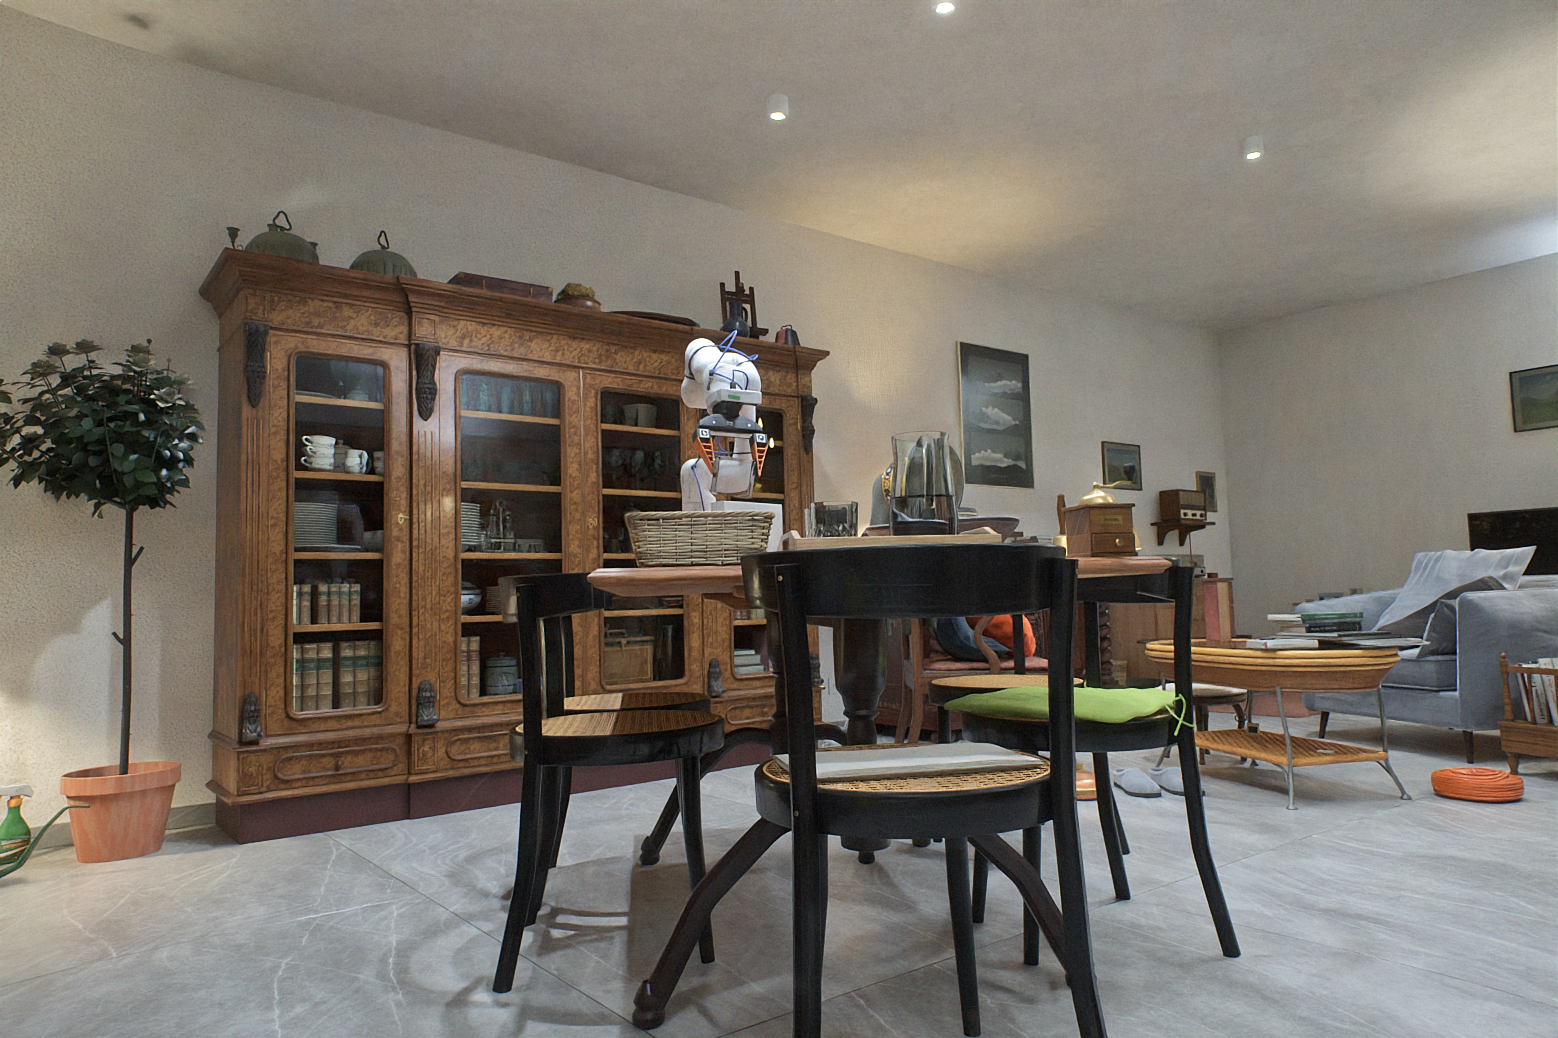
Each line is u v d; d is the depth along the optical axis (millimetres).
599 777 3914
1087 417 6804
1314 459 7307
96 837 2993
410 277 3534
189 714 3497
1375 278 6624
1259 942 2034
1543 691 3735
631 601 4540
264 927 2316
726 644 4335
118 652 3385
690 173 4693
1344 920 2153
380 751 3447
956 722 4840
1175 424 7450
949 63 3804
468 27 3473
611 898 2462
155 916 2434
